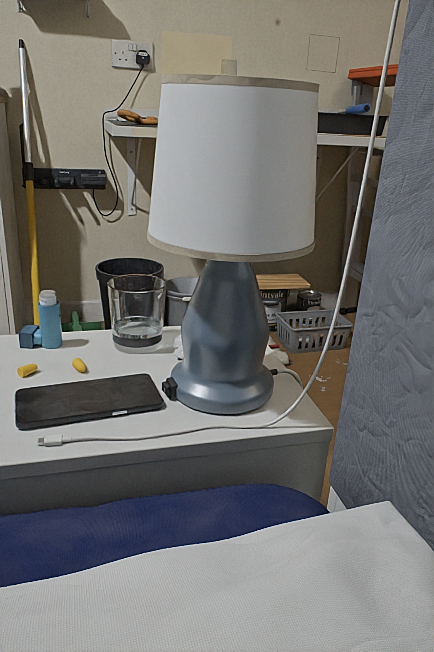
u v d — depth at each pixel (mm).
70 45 1786
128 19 1799
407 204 388
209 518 429
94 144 1929
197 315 551
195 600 223
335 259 2379
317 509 461
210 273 545
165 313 2255
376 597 248
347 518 322
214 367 556
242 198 451
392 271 411
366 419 462
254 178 447
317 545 277
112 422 542
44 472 485
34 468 481
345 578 252
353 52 2036
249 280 546
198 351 555
